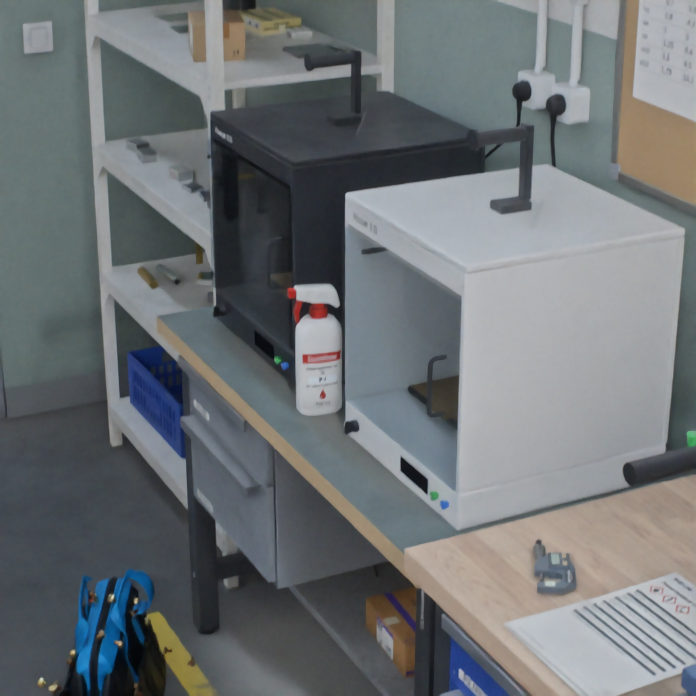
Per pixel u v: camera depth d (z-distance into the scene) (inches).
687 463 72.84
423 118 128.24
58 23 178.09
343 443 115.07
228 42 144.04
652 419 107.38
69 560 161.30
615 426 106.08
